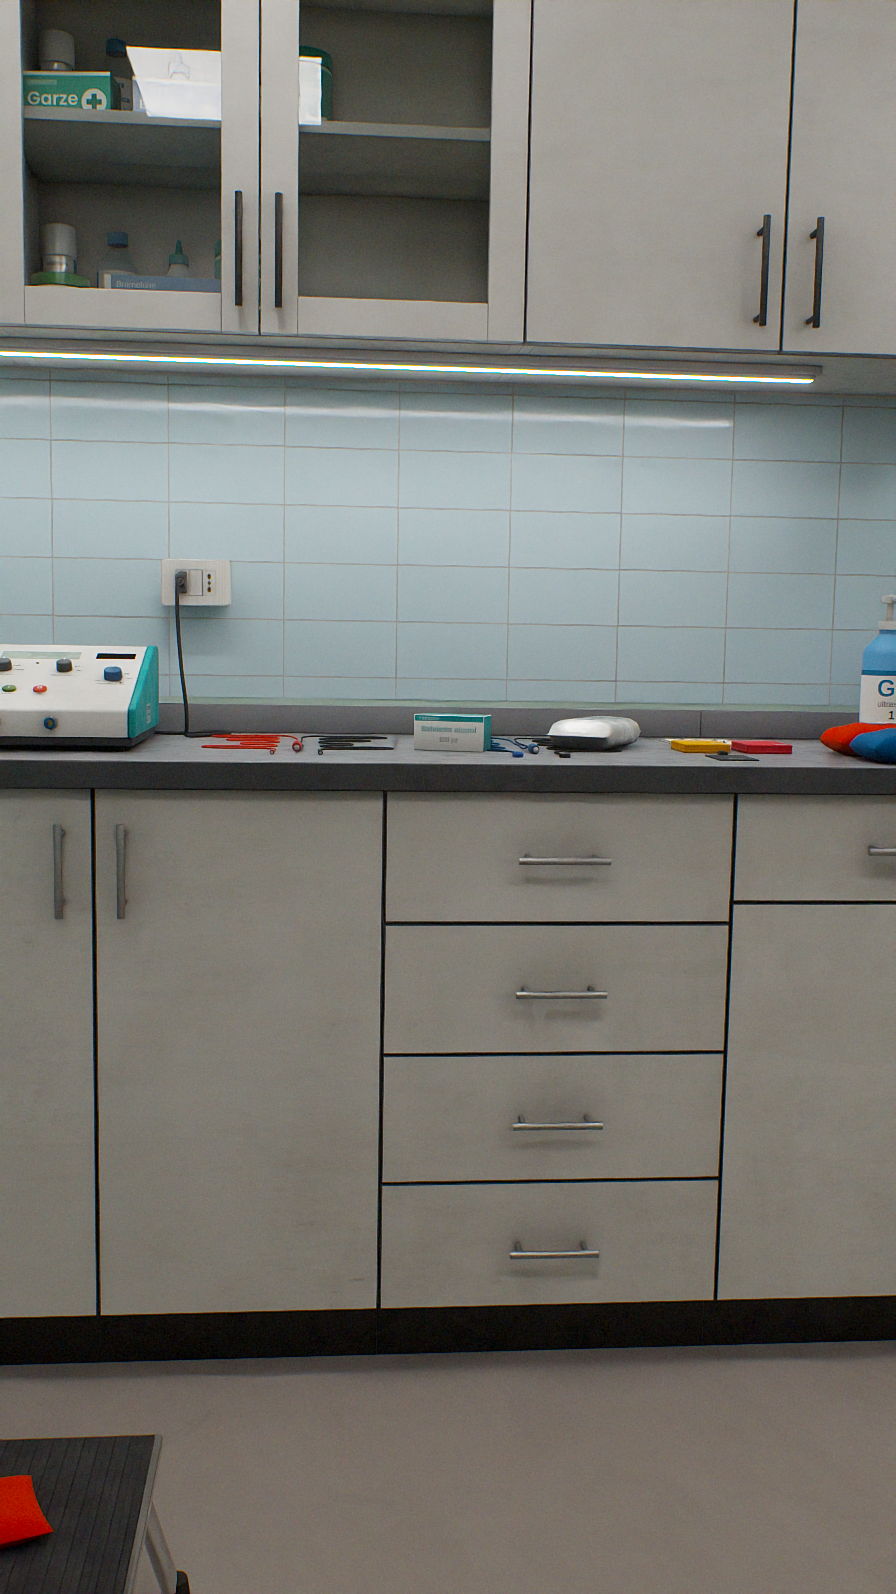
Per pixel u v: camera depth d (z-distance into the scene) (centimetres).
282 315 211.2
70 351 218.2
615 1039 203.7
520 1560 165.5
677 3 211.1
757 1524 173.0
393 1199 203.5
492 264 213.0
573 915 201.1
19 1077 196.7
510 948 200.8
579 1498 177.6
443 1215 204.5
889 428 255.5
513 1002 201.8
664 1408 198.8
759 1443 190.5
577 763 199.0
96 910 195.0
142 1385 202.5
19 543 244.5
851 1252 210.8
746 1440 191.2
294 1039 199.6
